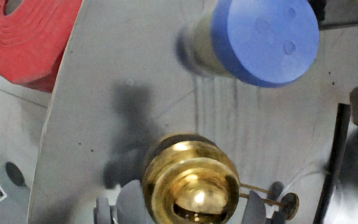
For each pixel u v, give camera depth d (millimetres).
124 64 165
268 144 185
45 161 168
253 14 99
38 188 171
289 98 182
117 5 159
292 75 107
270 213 195
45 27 431
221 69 141
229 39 103
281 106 182
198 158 150
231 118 179
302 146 189
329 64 182
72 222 177
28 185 917
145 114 172
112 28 161
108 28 161
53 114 165
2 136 878
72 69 162
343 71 185
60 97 164
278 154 187
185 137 177
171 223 154
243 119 180
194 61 170
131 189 142
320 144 191
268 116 182
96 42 161
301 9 102
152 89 170
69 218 177
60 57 452
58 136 167
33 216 173
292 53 103
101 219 127
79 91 164
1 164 892
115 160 174
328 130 190
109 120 170
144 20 162
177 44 167
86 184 174
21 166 904
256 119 181
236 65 107
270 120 182
